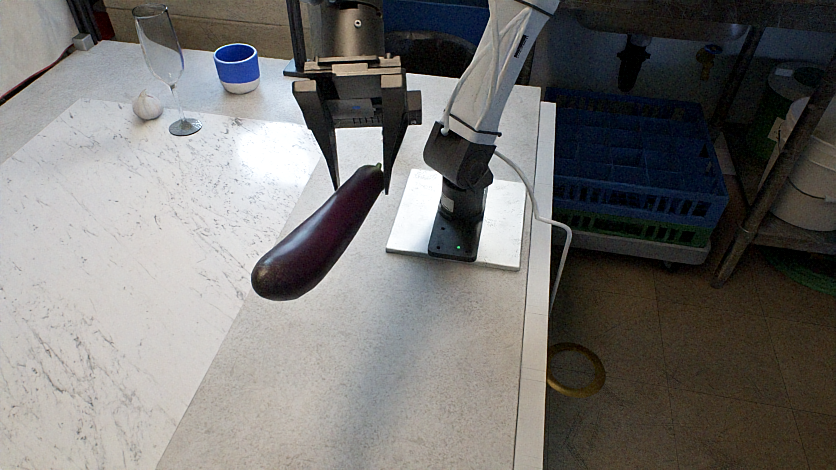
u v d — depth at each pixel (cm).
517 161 99.3
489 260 80.9
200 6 144.7
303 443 62.1
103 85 115.6
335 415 64.5
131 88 115.0
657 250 168.4
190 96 113.1
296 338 72.0
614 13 133.9
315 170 96.7
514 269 80.4
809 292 176.6
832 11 116.4
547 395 149.7
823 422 145.4
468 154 74.8
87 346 70.6
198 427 63.3
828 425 144.8
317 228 46.7
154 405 65.0
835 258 184.3
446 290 78.0
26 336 71.5
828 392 151.6
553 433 142.2
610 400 149.0
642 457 138.1
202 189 92.5
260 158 98.7
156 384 66.9
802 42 183.0
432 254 80.9
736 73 183.6
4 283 77.7
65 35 125.3
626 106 209.4
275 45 148.1
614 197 169.3
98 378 67.4
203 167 96.7
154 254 82.0
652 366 156.6
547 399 148.9
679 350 160.5
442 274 80.1
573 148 176.1
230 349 70.7
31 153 98.8
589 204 164.4
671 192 156.4
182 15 147.9
